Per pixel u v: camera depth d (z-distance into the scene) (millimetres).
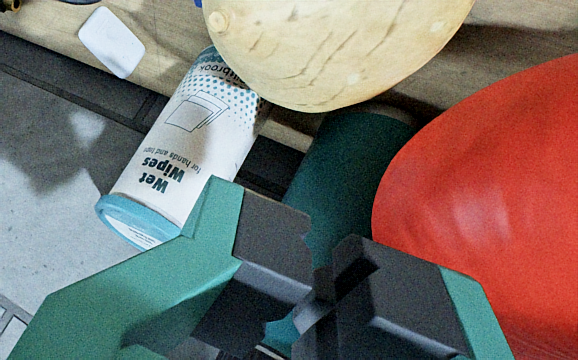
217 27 165
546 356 147
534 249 126
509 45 210
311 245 251
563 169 120
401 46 166
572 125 121
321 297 58
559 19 190
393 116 271
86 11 379
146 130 425
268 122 367
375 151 265
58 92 464
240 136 291
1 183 431
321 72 180
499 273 136
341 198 257
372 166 261
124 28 361
